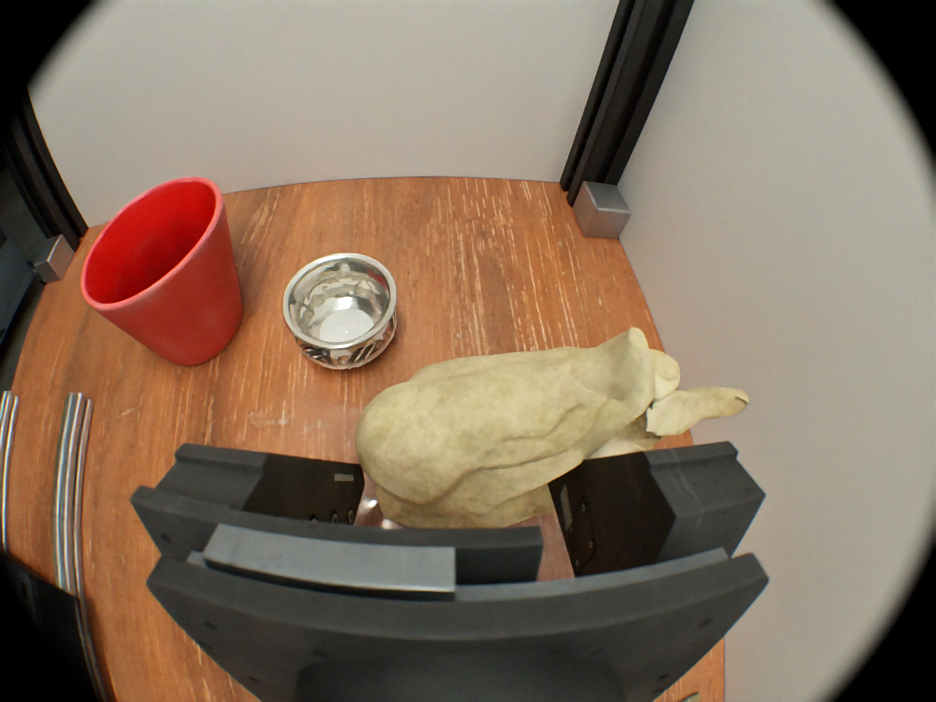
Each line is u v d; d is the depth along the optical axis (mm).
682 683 161
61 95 141
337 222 313
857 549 95
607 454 185
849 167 99
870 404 105
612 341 105
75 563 138
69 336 227
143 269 215
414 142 317
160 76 190
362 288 265
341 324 260
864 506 98
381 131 302
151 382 225
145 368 229
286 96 251
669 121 237
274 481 77
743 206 185
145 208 194
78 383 210
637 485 79
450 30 225
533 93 281
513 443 118
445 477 125
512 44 239
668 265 273
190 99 222
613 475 93
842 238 116
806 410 149
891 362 92
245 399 231
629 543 80
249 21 181
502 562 56
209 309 202
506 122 307
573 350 129
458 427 122
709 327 232
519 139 324
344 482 133
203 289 187
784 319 165
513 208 344
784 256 160
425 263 300
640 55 210
